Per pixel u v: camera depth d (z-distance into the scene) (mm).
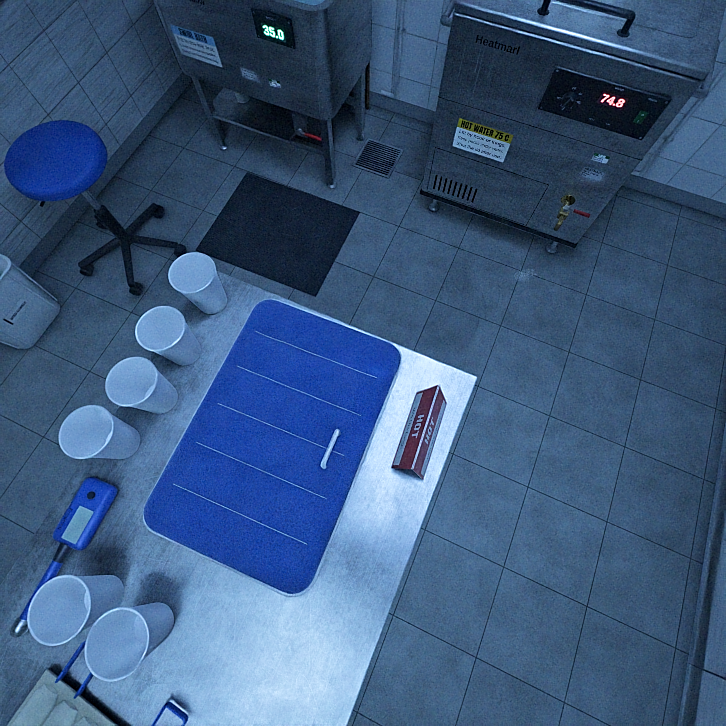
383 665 1389
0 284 1533
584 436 1643
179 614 672
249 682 641
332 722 623
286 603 677
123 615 626
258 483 694
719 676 1217
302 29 1373
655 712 1342
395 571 692
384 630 1423
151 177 2093
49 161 1407
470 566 1489
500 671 1382
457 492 1574
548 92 1275
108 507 717
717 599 1302
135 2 1850
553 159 1467
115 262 1925
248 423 729
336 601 677
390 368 759
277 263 1914
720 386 1710
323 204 2026
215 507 682
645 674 1377
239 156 2136
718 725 1143
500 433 1649
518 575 1478
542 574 1479
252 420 733
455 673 1381
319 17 1331
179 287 786
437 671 1383
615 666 1385
